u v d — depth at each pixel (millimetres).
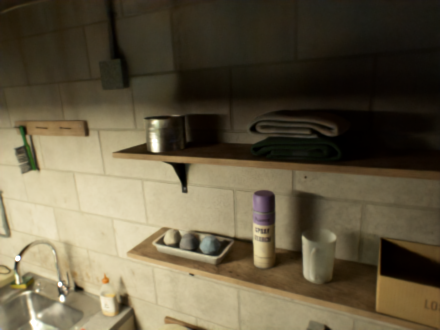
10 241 1844
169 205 1215
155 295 1389
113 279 1494
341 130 697
